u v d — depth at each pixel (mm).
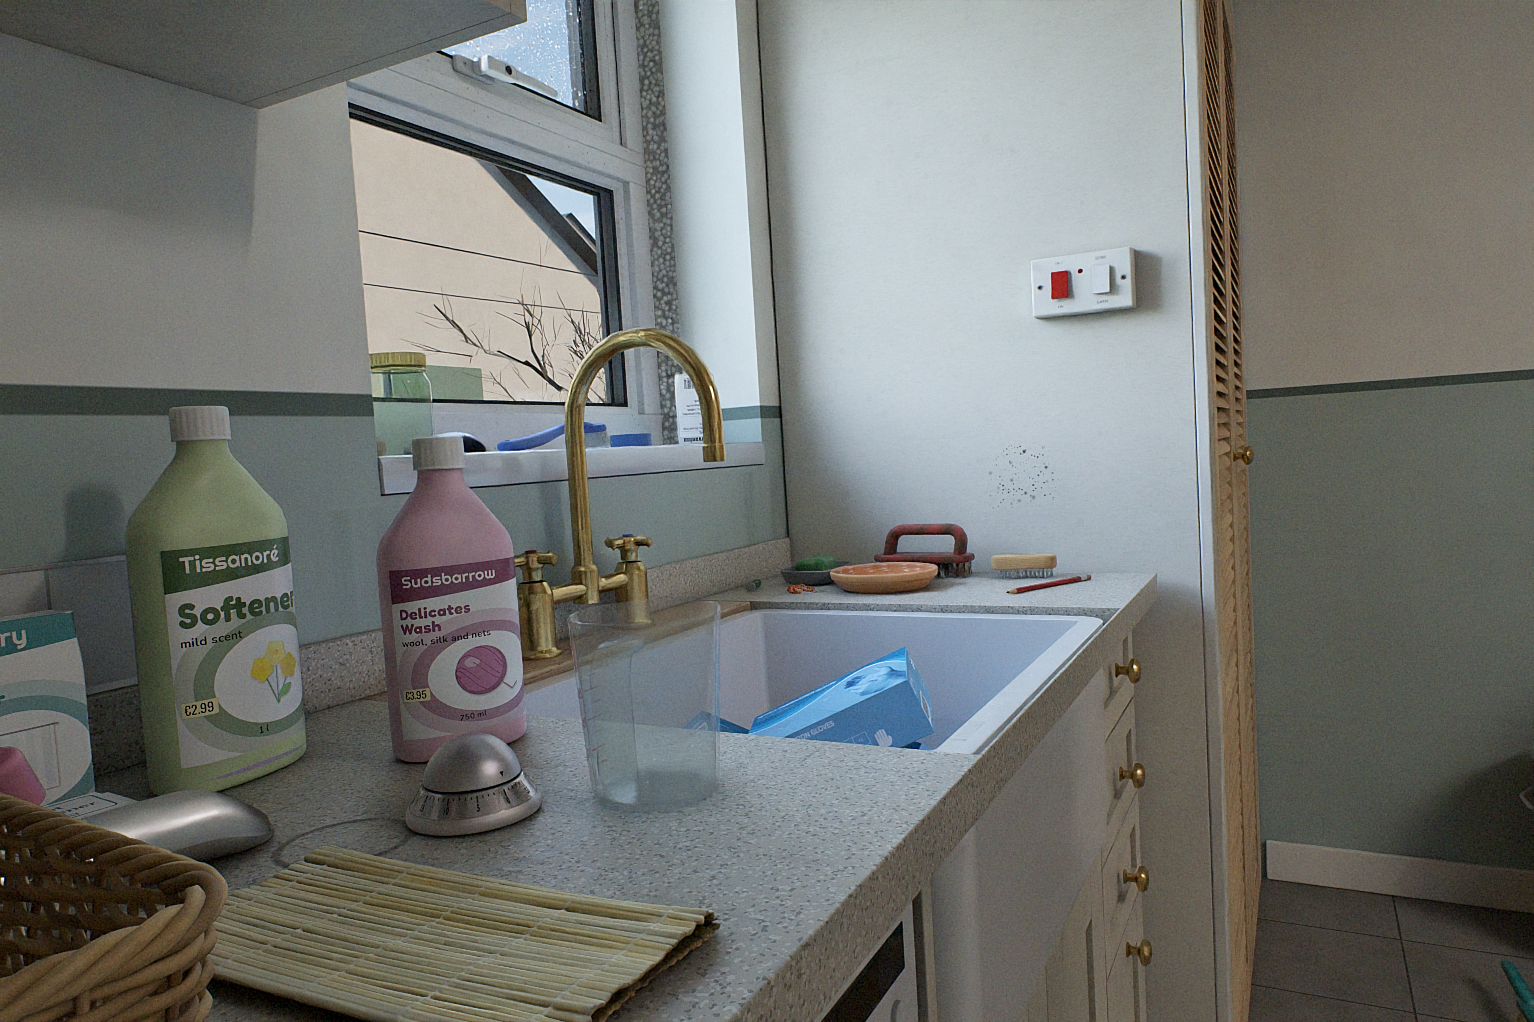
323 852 530
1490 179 2156
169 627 666
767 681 1392
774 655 1384
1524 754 2211
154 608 665
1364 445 2304
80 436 752
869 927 491
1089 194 1491
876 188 1643
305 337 925
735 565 1576
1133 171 1460
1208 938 1499
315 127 940
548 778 675
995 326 1572
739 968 410
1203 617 1466
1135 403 1485
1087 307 1476
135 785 715
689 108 1713
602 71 1694
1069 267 1483
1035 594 1336
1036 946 869
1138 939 1475
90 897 323
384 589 722
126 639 772
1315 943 2147
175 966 262
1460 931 2161
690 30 1700
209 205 846
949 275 1599
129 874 308
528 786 612
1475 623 2233
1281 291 2356
